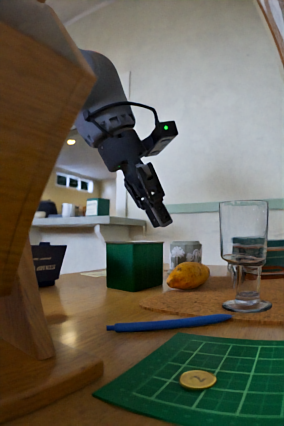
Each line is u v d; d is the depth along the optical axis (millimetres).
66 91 105
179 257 643
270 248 587
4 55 72
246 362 161
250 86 1316
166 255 1499
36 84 91
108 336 233
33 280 158
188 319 259
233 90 1367
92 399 122
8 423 80
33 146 106
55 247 444
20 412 89
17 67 80
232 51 1375
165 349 198
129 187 460
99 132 403
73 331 239
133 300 386
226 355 178
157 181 397
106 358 183
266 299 340
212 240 1376
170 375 152
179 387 135
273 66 1245
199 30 1497
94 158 7264
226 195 1358
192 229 1436
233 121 1361
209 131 1428
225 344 201
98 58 376
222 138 1388
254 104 1303
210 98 1436
